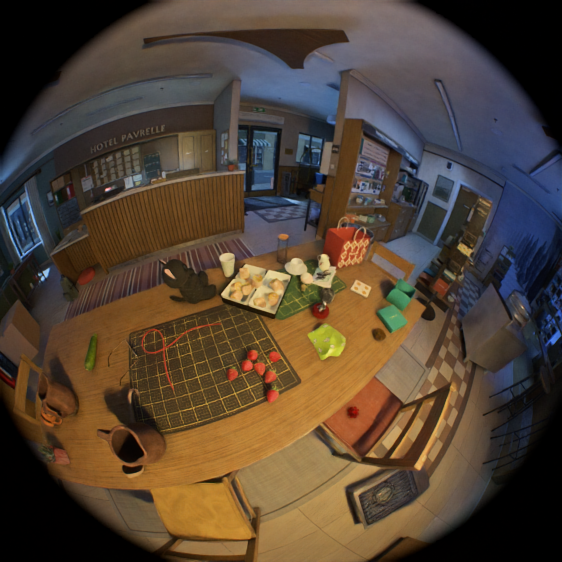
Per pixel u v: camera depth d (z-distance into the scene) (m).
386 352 0.594
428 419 0.348
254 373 0.515
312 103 2.750
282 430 0.375
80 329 0.449
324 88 1.821
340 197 2.233
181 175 2.003
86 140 1.224
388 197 2.797
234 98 1.853
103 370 0.370
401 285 0.844
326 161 2.186
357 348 0.612
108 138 1.631
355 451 0.456
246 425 0.378
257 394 0.459
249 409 0.419
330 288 0.834
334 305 0.788
